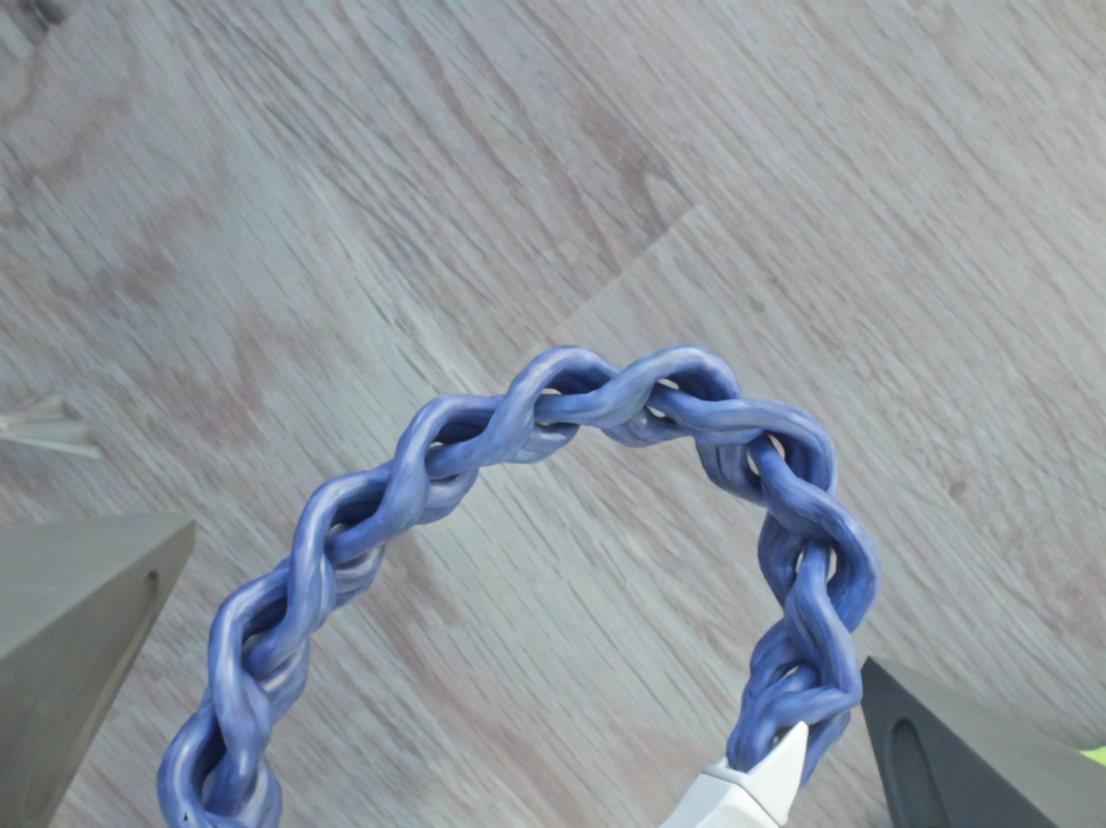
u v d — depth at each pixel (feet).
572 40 0.784
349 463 0.815
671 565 0.826
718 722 0.840
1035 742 0.337
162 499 0.817
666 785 0.845
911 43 0.786
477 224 0.797
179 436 0.812
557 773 0.843
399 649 0.831
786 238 0.801
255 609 0.346
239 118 0.787
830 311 0.807
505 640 0.831
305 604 0.338
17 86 0.783
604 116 0.790
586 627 0.831
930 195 0.798
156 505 0.817
